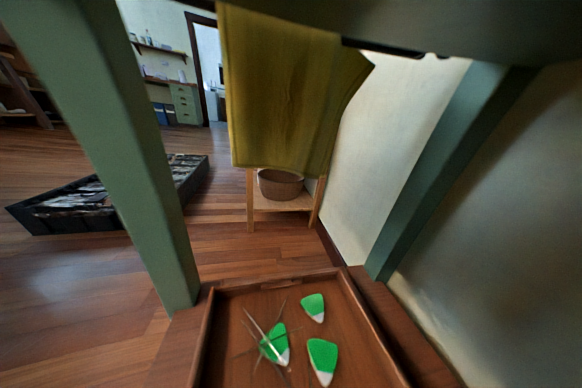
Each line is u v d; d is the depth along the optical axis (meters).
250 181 0.759
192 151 2.216
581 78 0.217
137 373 0.430
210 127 4.439
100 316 0.525
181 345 0.285
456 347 0.328
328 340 0.273
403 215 0.344
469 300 0.305
